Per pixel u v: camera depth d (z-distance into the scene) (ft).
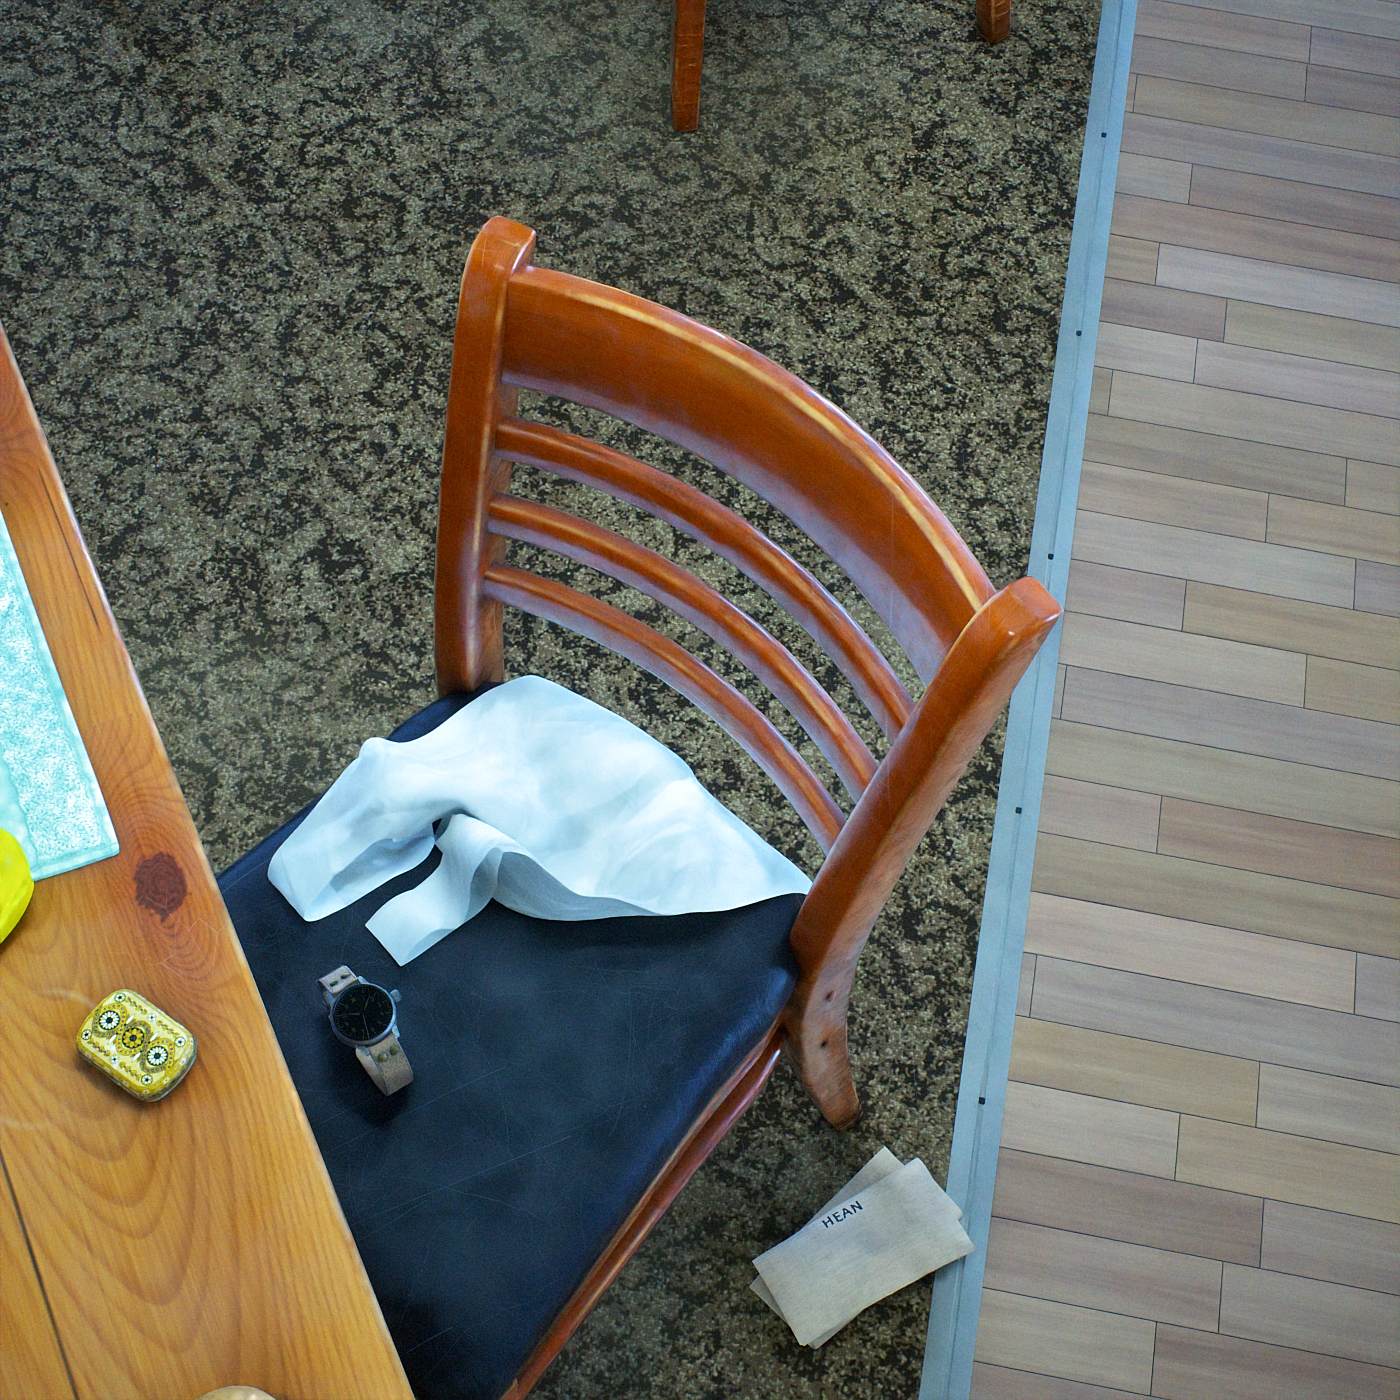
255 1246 3.709
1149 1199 6.355
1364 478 7.635
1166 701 7.165
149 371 7.623
